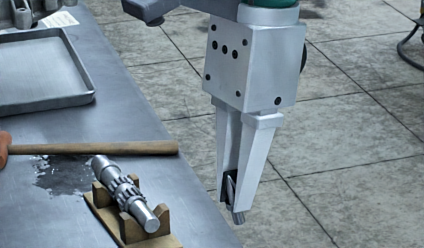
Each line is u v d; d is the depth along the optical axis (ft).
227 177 3.239
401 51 15.361
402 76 14.652
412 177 11.906
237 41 3.019
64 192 5.581
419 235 10.739
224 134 3.231
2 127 6.347
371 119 13.362
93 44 7.626
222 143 3.247
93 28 7.941
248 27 2.971
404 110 13.598
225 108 3.188
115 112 6.521
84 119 6.434
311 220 11.075
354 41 15.947
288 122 13.322
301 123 13.288
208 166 12.253
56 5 6.375
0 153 5.790
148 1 2.776
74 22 8.065
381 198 11.475
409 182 11.798
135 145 5.929
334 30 16.404
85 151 5.917
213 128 13.197
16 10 6.227
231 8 2.965
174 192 5.569
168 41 16.066
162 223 5.055
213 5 2.919
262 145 3.151
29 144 5.939
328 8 17.383
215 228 5.221
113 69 7.173
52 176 5.750
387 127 13.135
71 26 7.994
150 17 2.783
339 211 11.236
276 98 3.091
